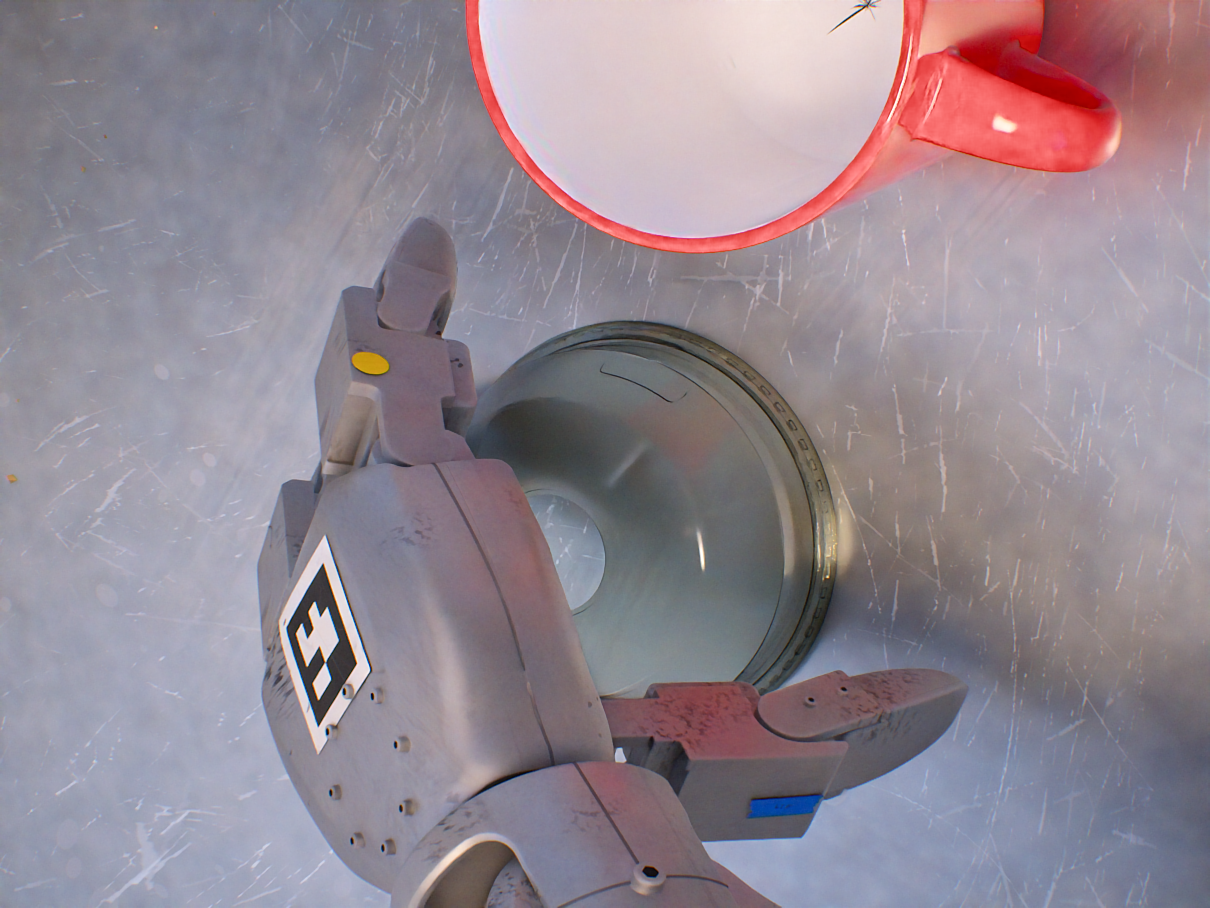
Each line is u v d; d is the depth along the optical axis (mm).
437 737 611
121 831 848
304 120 783
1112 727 696
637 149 671
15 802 866
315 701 651
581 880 581
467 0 651
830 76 698
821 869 739
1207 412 674
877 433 715
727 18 706
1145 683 691
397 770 620
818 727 658
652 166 669
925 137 622
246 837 826
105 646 841
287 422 799
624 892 579
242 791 824
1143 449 683
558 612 628
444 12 757
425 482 637
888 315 709
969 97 615
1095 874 703
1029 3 666
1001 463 701
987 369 699
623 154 667
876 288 710
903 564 717
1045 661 702
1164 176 671
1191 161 668
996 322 696
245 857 827
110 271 821
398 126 769
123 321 821
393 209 773
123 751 843
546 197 750
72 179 823
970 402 702
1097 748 699
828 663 730
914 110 613
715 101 698
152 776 839
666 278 737
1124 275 679
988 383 699
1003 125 614
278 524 716
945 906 724
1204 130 665
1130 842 698
